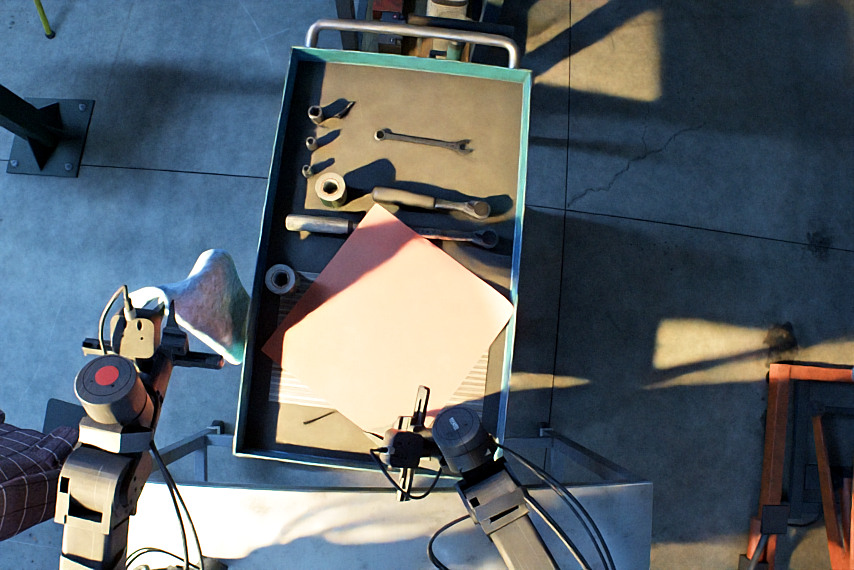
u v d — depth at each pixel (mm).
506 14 1846
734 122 1826
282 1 1829
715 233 1771
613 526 918
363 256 900
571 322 1719
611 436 1678
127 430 496
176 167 1744
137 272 1698
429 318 891
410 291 895
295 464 1641
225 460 1636
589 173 1781
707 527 1648
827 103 1852
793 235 1781
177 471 1626
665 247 1759
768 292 1752
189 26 1809
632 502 924
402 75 943
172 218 1723
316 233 904
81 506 465
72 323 1671
